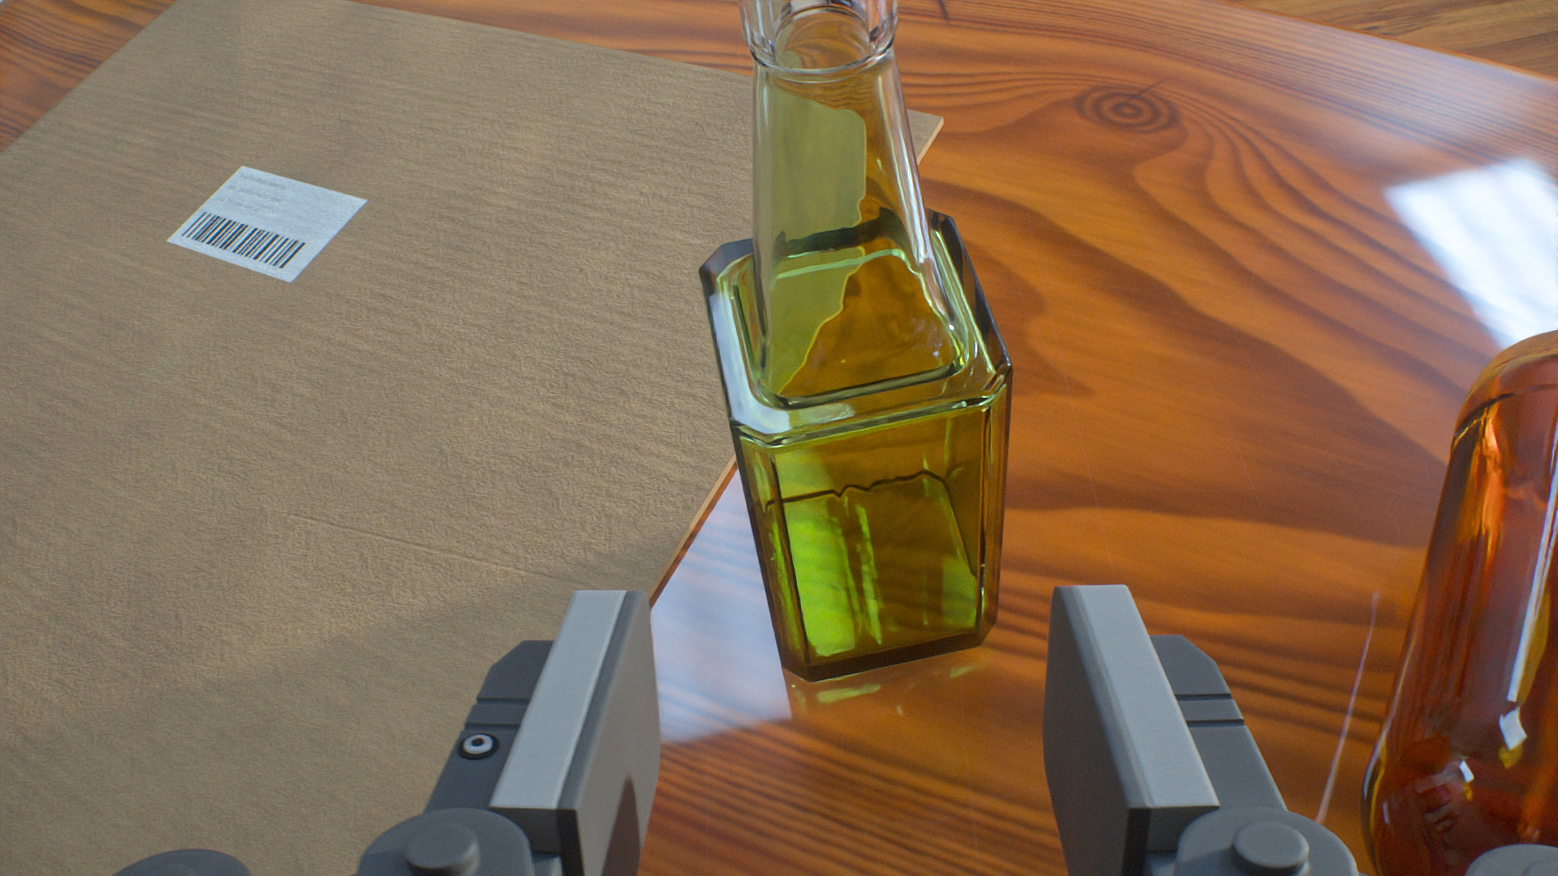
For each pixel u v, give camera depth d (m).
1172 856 0.088
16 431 0.450
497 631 0.370
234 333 0.467
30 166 0.562
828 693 0.349
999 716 0.338
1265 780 0.095
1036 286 0.437
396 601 0.381
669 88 0.528
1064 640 0.115
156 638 0.383
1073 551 0.368
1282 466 0.377
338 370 0.447
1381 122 0.470
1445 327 0.403
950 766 0.331
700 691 0.355
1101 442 0.392
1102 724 0.098
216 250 0.501
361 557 0.394
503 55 0.561
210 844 0.336
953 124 0.497
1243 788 0.094
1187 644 0.115
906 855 0.317
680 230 0.471
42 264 0.512
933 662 0.351
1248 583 0.354
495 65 0.557
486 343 0.446
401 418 0.429
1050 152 0.480
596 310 0.450
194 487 0.421
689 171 0.492
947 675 0.348
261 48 0.596
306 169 0.527
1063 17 0.535
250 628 0.381
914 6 0.553
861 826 0.324
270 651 0.375
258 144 0.544
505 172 0.506
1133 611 0.114
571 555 0.384
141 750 0.358
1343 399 0.390
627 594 0.121
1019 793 0.324
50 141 0.573
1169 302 0.425
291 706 0.362
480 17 0.592
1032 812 0.320
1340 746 0.319
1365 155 0.459
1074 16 0.535
